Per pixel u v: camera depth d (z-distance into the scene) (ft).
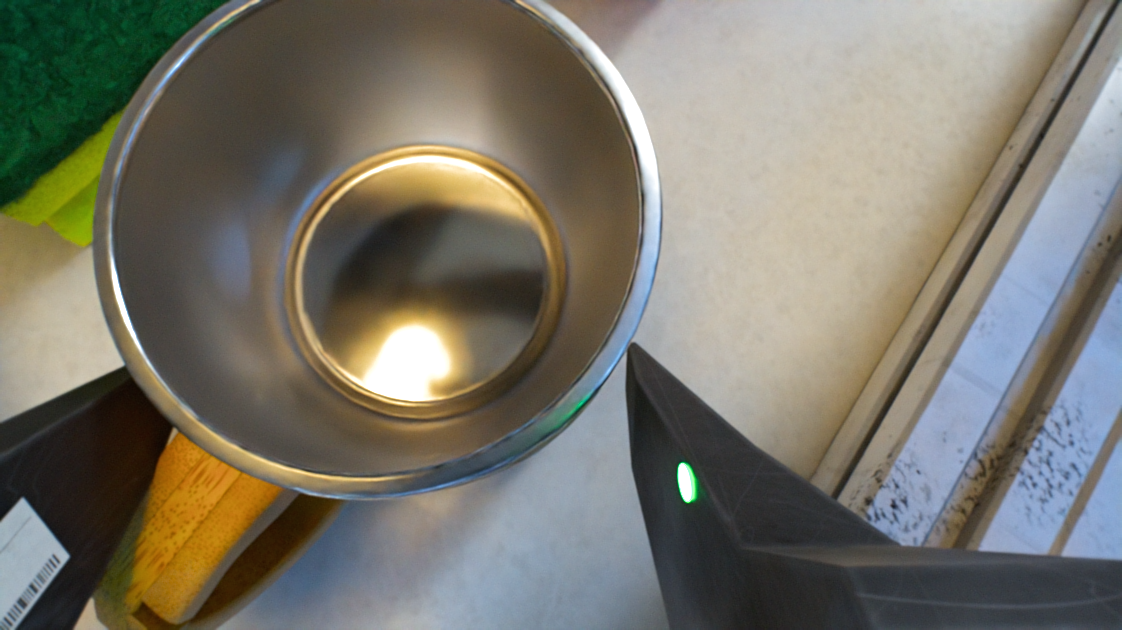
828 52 0.717
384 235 0.496
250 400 0.407
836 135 0.700
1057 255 0.540
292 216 0.500
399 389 0.478
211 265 0.437
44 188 0.567
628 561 0.620
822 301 0.667
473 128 0.503
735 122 0.701
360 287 0.489
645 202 0.354
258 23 0.385
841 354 0.658
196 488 0.390
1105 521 0.503
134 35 0.555
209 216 0.434
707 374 0.652
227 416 0.362
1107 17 0.669
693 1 0.726
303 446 0.387
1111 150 0.558
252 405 0.403
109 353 0.648
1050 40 0.724
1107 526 0.502
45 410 0.335
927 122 0.704
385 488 0.327
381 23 0.418
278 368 0.464
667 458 0.315
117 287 0.343
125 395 0.365
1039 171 0.576
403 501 0.627
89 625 0.603
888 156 0.696
